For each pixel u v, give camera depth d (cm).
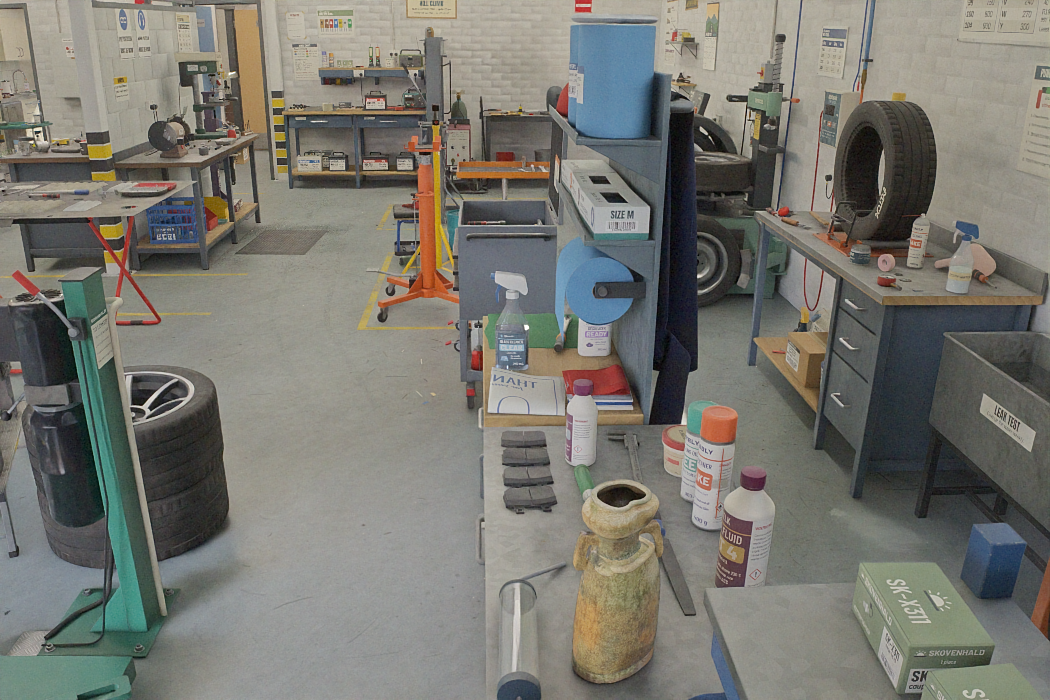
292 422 405.6
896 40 431.1
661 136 184.2
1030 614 272.6
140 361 477.1
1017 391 263.3
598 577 116.9
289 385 447.5
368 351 495.6
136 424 284.3
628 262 193.7
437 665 251.1
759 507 133.4
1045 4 310.8
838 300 358.4
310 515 328.3
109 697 218.9
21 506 329.8
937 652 63.4
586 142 183.5
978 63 358.1
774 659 69.0
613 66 179.7
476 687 242.7
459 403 428.4
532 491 169.1
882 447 339.3
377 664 251.1
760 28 645.1
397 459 372.1
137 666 247.5
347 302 583.2
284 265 672.6
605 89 181.7
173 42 748.1
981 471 285.8
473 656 255.0
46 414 232.2
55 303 223.5
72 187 484.0
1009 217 339.1
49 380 227.8
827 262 360.7
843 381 354.9
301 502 337.2
